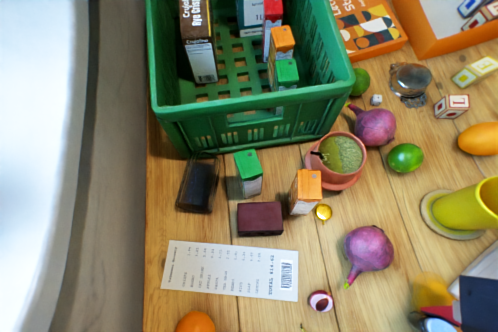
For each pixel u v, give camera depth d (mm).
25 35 327
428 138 538
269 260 461
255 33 625
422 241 469
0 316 227
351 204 494
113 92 499
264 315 433
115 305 418
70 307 325
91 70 433
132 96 591
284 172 519
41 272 238
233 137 484
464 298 345
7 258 241
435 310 390
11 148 278
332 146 448
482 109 557
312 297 421
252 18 588
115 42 542
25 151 277
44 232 248
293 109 429
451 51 605
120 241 454
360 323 427
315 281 449
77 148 299
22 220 252
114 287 419
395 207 490
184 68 600
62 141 281
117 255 439
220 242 475
